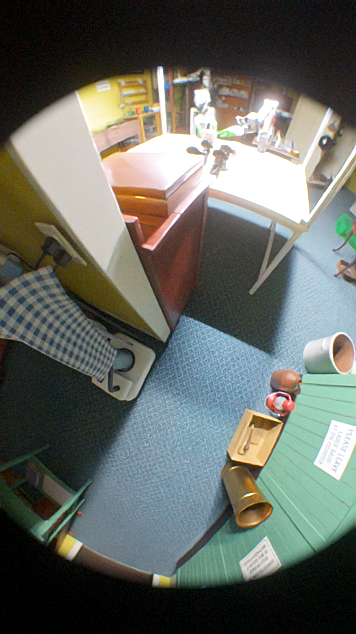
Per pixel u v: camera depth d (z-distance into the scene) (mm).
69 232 173
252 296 1282
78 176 124
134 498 847
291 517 370
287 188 610
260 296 1283
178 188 322
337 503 248
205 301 1267
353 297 1312
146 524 761
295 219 531
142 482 897
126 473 915
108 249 259
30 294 221
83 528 670
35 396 1041
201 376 1124
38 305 256
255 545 363
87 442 970
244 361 1150
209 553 504
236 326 1217
